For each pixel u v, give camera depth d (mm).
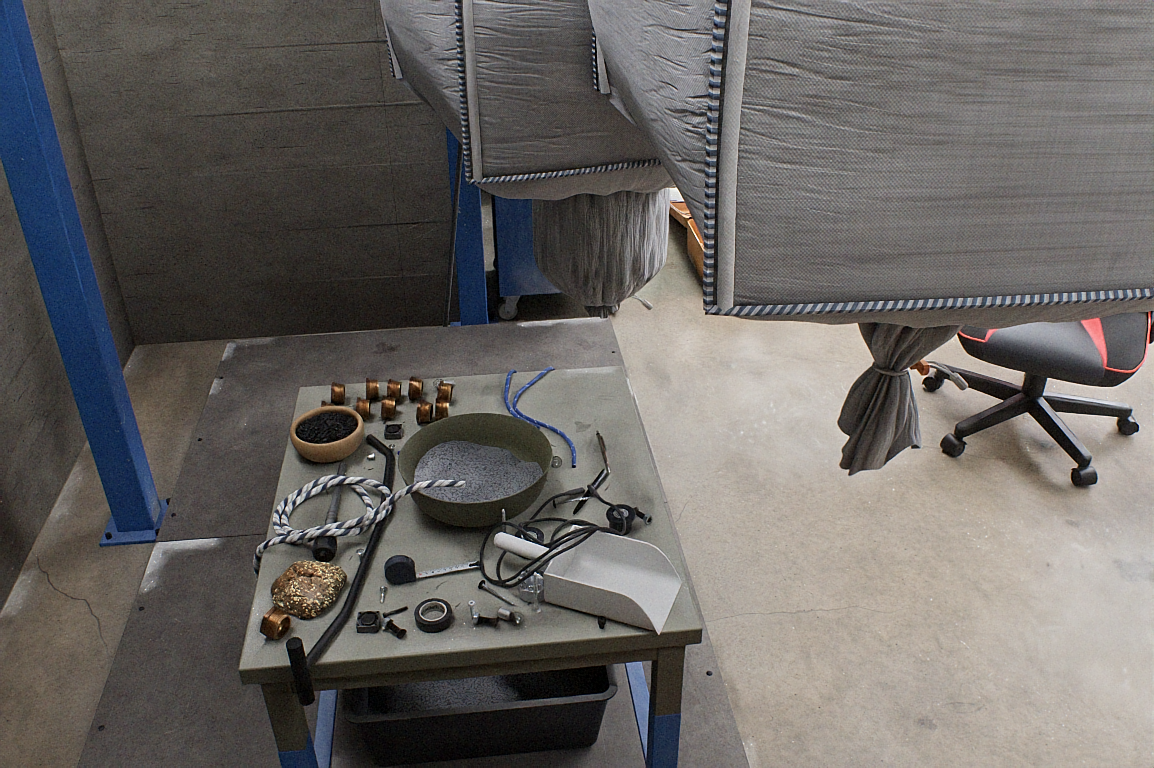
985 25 994
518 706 1730
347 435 1879
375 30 3170
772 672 2303
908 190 1100
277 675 1471
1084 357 2687
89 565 2621
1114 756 2084
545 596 1556
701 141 1092
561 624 1534
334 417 1933
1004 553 2644
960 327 1708
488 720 1761
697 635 1532
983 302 1190
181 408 3275
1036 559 2622
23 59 2072
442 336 3515
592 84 2012
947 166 1086
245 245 3493
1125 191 1120
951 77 1025
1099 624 2416
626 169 2180
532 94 1994
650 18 1175
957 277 1172
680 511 2809
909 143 1069
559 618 1545
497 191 2161
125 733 2058
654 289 4002
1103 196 1122
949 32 998
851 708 2210
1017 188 1108
